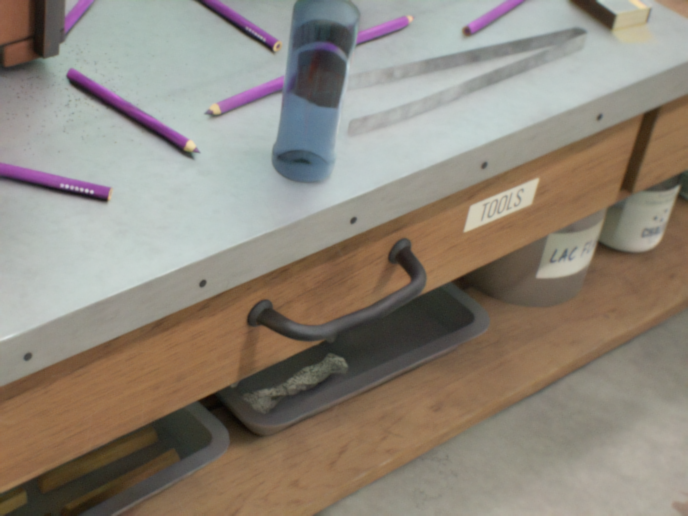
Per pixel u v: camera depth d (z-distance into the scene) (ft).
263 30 3.489
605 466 5.077
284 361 4.706
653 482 5.038
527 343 4.899
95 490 4.141
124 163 3.044
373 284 3.447
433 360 4.785
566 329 4.977
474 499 4.895
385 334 4.860
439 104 3.341
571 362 4.853
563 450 5.121
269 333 3.280
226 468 4.316
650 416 5.302
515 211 3.687
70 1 3.567
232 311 3.145
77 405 2.979
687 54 3.651
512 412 5.250
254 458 4.359
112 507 3.979
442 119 3.299
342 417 4.533
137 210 2.919
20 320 2.625
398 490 4.895
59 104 3.199
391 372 4.520
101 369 2.965
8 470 2.950
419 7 3.714
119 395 3.050
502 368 4.786
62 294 2.693
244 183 3.028
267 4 3.650
